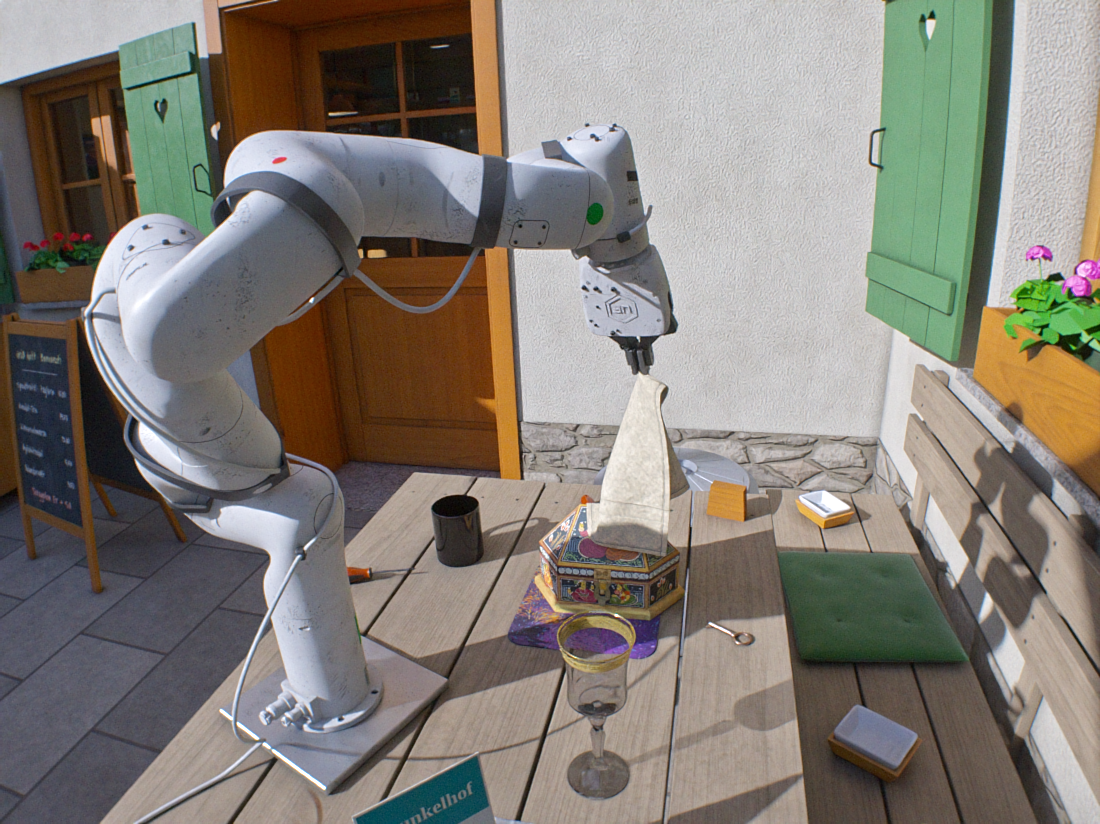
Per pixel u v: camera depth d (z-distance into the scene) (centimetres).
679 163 209.1
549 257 228.4
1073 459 89.6
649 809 65.9
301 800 67.1
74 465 219.5
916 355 187.5
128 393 51.5
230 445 57.6
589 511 96.9
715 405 234.7
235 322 44.8
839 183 201.0
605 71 203.6
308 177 43.6
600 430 246.3
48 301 274.1
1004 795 92.3
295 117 270.3
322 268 46.7
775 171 203.9
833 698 115.7
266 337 262.9
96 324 50.5
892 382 212.4
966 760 99.6
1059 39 110.8
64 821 136.4
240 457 58.9
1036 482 111.9
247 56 235.5
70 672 186.0
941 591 155.3
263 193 42.6
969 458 132.3
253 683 84.0
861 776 99.3
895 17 150.8
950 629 126.5
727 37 192.8
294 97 268.0
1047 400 98.3
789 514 178.5
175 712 173.3
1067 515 100.2
